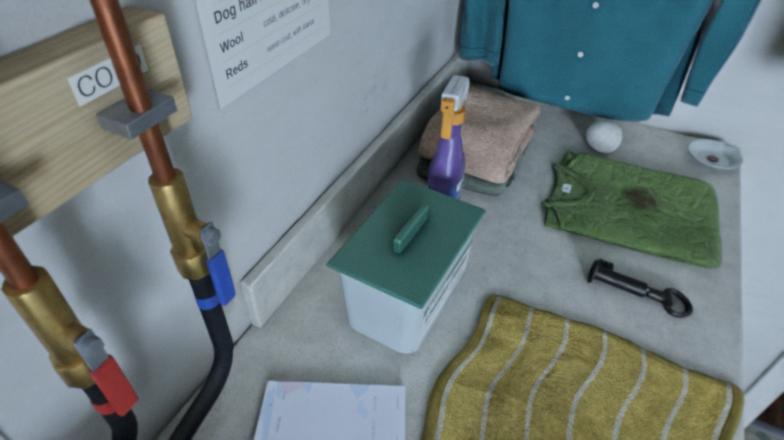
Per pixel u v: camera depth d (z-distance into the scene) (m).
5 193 0.290
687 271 0.803
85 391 0.398
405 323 0.625
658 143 1.065
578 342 0.692
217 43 0.485
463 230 0.668
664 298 0.744
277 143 0.633
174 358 0.584
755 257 1.195
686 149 1.052
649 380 0.653
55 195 0.346
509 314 0.718
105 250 0.447
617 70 0.964
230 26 0.493
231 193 0.582
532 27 0.980
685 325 0.727
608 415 0.617
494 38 1.018
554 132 1.087
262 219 0.657
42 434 0.449
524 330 0.700
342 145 0.796
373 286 0.599
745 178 1.097
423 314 0.622
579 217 0.871
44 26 0.342
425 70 1.020
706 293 0.771
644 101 0.978
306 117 0.675
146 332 0.528
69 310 0.350
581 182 0.950
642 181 0.949
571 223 0.858
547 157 1.020
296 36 0.594
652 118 1.109
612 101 1.004
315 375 0.657
